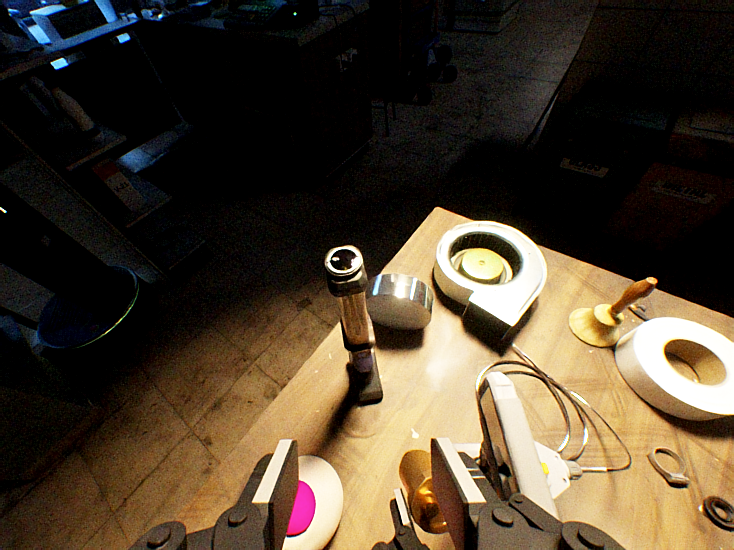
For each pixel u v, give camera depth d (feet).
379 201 6.973
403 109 9.310
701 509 1.329
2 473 3.971
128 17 7.715
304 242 6.512
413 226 6.374
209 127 9.510
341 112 6.598
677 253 4.953
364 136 7.682
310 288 5.772
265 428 1.761
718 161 3.808
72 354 4.941
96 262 4.908
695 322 1.799
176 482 4.140
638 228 4.948
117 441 4.563
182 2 7.436
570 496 1.413
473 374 1.788
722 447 1.446
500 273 1.974
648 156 4.138
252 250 6.571
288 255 6.349
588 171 4.799
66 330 4.902
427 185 7.085
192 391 4.873
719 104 4.038
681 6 3.900
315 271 6.001
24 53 3.469
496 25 11.557
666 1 3.945
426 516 0.730
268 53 5.531
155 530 0.250
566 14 12.070
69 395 4.418
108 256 7.066
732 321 1.775
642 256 5.258
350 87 6.459
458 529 0.297
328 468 1.482
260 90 7.506
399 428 1.671
